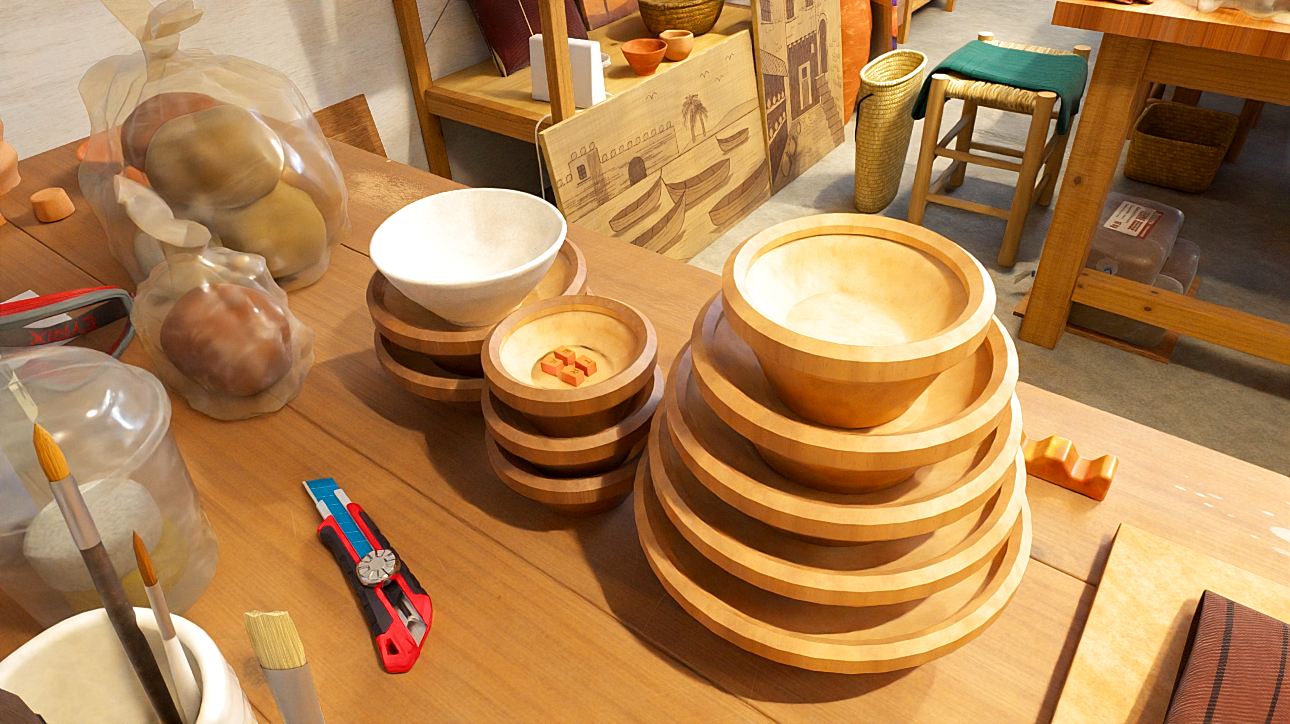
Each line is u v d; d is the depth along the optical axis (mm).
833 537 366
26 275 824
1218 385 1740
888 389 358
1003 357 385
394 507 556
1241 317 1612
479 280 529
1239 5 1334
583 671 454
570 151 1807
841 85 2675
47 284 808
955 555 381
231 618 491
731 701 436
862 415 380
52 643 308
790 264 423
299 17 1777
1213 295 1998
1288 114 2821
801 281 423
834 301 418
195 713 293
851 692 437
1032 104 1903
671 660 457
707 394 387
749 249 406
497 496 560
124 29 1516
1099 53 1493
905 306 409
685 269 775
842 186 2531
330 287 779
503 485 567
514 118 1907
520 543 527
